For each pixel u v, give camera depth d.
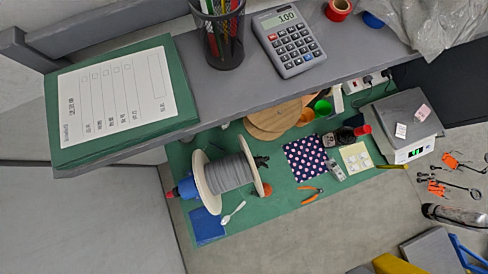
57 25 0.205
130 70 0.235
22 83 0.281
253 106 0.246
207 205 0.383
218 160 0.474
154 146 0.254
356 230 1.381
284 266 1.328
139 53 0.241
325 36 0.271
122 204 0.920
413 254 1.277
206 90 0.251
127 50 0.243
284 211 0.641
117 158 0.244
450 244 1.289
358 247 1.355
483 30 0.280
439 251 1.279
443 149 1.521
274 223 1.393
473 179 1.464
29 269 0.454
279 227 1.387
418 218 1.398
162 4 0.225
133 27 0.241
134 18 0.229
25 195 0.509
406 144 0.590
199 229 0.622
